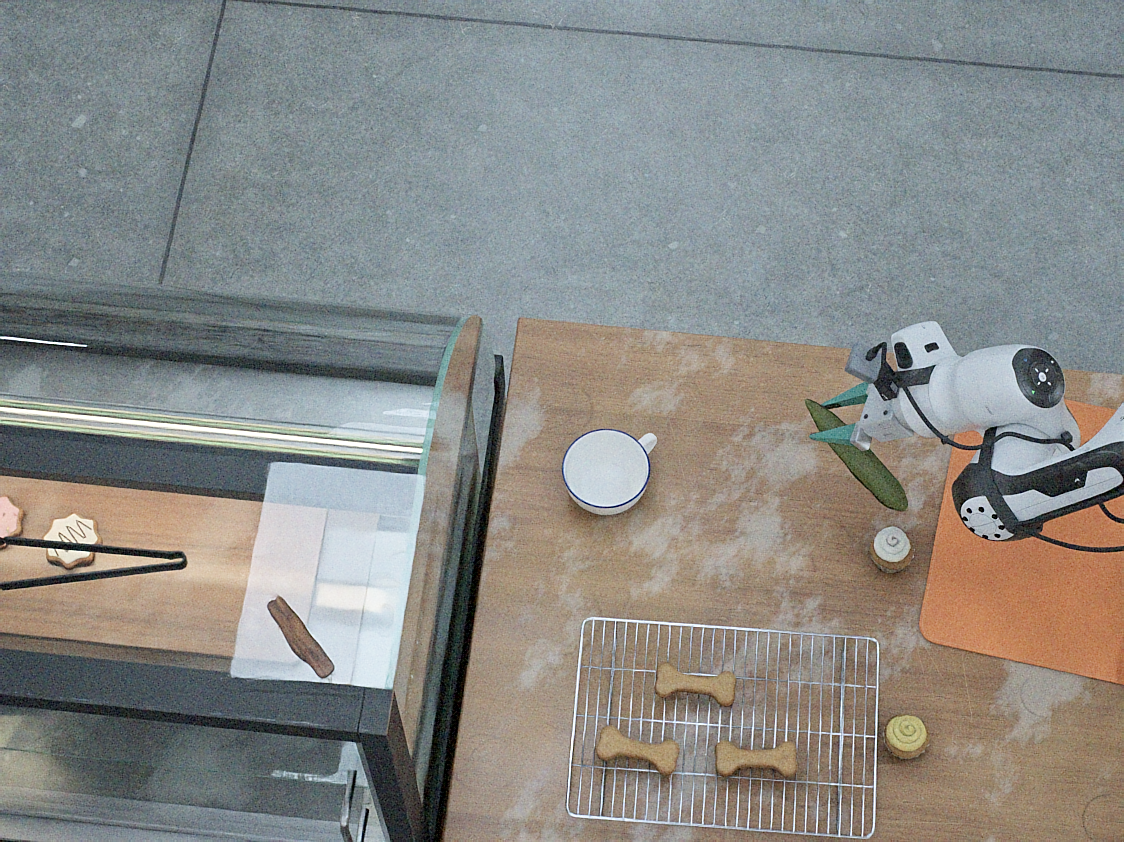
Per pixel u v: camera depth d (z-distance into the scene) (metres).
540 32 4.370
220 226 4.187
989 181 4.209
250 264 4.151
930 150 4.241
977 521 2.554
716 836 2.745
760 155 4.241
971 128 4.261
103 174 4.241
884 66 4.325
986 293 4.104
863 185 4.209
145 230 4.186
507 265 4.143
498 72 4.331
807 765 2.752
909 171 4.221
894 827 2.747
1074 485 2.467
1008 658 2.837
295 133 4.276
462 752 2.795
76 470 2.464
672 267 4.137
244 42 4.369
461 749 2.797
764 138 4.257
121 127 4.286
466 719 2.814
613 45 4.355
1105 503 2.929
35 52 4.365
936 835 2.742
